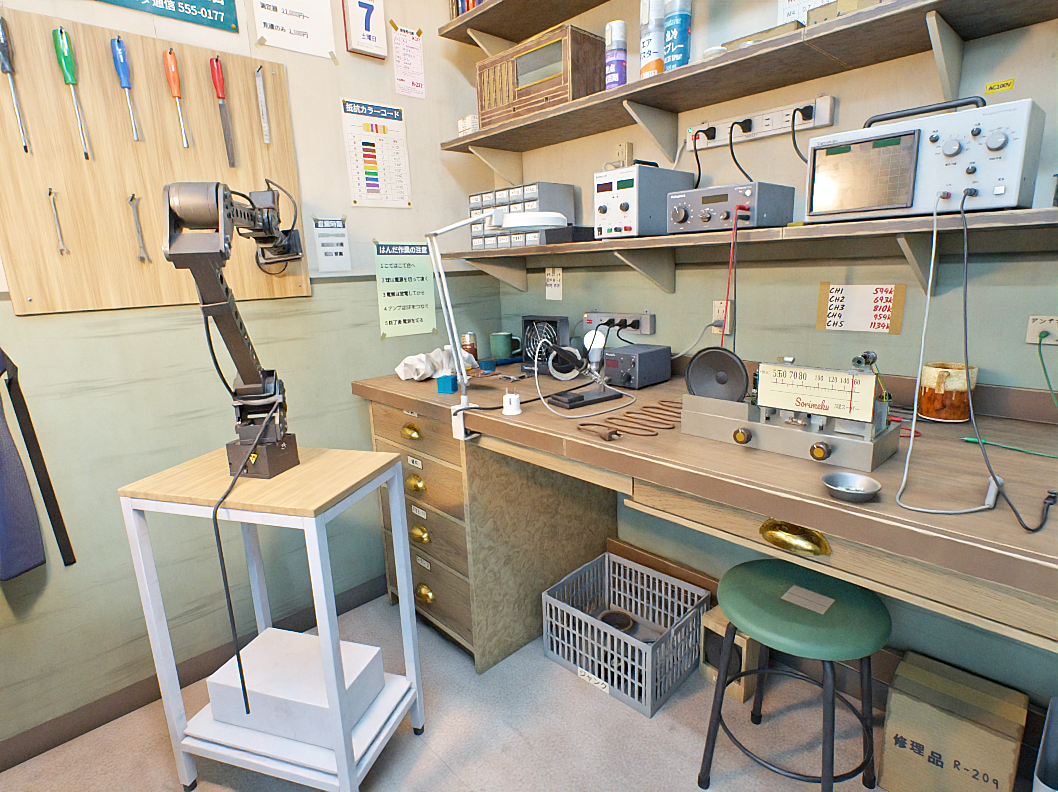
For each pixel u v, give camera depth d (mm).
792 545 806
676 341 1597
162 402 1411
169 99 1325
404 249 1810
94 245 1267
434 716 1401
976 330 1104
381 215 1743
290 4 1486
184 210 844
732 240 1082
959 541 637
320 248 1627
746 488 816
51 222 1212
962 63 1048
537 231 1641
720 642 1436
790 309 1353
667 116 1440
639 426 1103
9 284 1180
